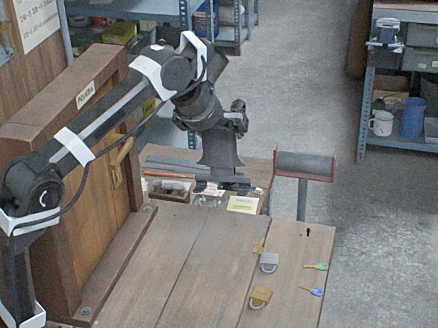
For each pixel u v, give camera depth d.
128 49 3.231
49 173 0.900
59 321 1.216
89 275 1.288
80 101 1.118
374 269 2.598
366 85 3.004
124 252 1.355
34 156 0.908
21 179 0.886
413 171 3.184
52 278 1.148
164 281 1.310
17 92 1.194
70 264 1.164
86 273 1.273
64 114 1.068
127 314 1.236
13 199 0.948
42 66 1.268
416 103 3.131
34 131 0.997
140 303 1.260
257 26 4.844
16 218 0.932
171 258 1.369
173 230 1.448
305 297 1.266
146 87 0.957
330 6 5.198
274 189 3.077
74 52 3.054
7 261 0.912
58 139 0.917
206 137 1.225
